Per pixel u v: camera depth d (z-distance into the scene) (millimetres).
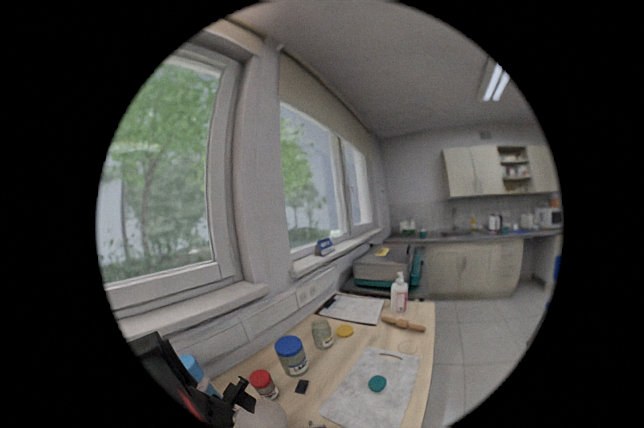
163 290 284
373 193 1935
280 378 340
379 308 701
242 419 155
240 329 397
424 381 261
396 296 620
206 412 65
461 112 1298
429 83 963
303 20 428
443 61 644
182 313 277
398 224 2397
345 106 1298
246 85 470
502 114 1004
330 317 684
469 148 1419
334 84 1101
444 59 620
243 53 420
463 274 1450
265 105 559
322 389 303
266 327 482
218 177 470
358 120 1574
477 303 1311
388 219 2388
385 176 2427
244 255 533
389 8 312
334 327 610
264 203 577
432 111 1429
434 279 1661
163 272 314
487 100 845
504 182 1360
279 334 565
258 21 366
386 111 1555
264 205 577
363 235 1468
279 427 164
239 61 463
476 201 1681
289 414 214
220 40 290
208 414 68
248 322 427
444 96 1097
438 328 1197
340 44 651
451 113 1379
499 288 1159
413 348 404
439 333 1124
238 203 518
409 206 2270
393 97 1275
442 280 1603
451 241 1493
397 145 2239
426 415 404
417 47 586
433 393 549
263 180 574
